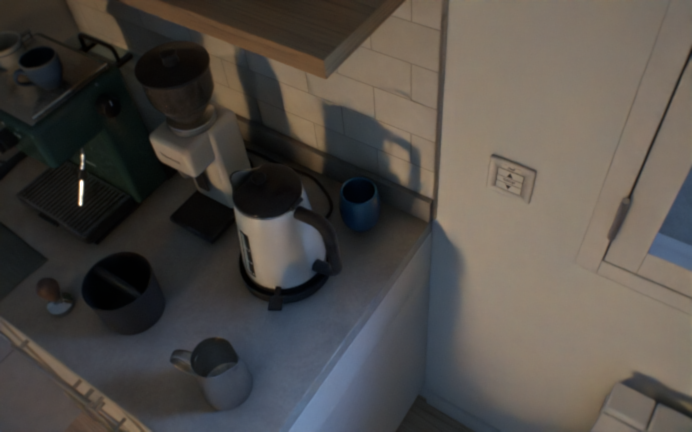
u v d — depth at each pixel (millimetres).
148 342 1117
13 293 1207
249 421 1013
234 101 1359
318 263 1115
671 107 787
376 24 815
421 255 1281
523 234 1127
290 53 769
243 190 1027
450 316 1496
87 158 1285
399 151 1151
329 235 1005
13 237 1293
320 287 1157
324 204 1287
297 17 801
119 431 1967
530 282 1216
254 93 1292
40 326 1156
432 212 1222
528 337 1361
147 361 1094
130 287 1077
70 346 1124
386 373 1427
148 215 1305
